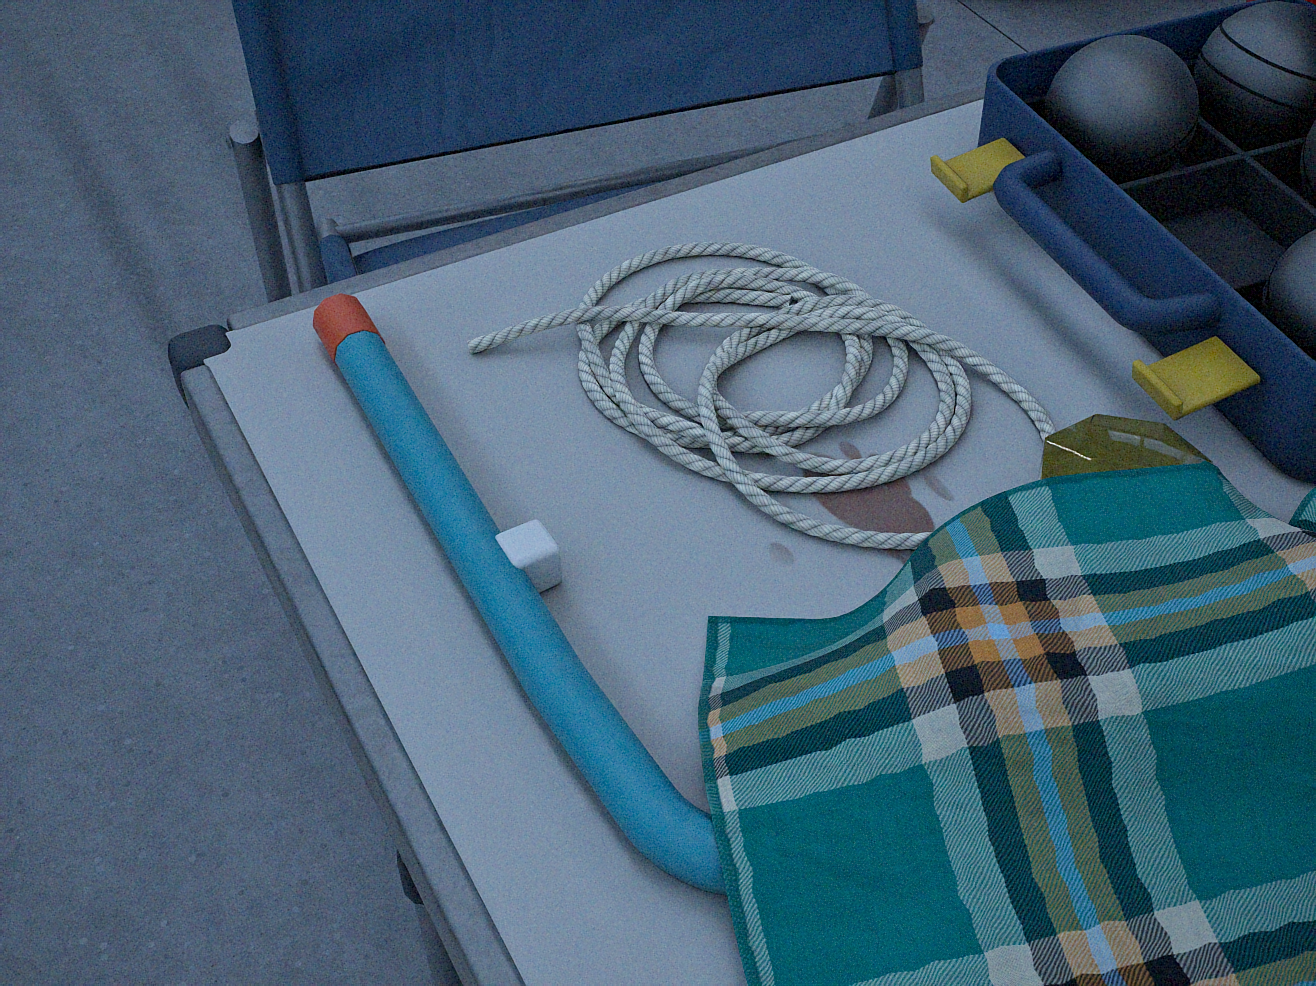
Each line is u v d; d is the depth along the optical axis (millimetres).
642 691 569
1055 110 752
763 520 630
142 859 1343
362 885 1321
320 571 615
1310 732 494
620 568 613
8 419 1760
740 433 652
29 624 1539
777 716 525
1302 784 496
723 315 707
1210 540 541
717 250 757
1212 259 736
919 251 760
